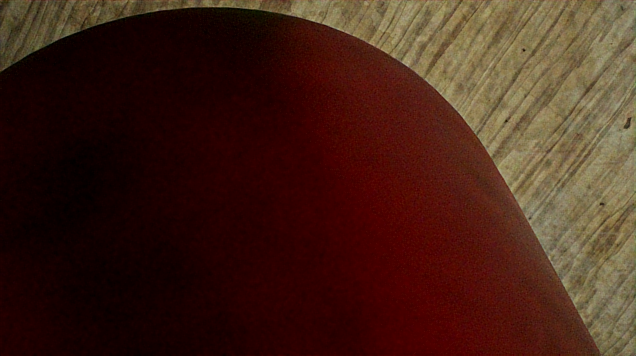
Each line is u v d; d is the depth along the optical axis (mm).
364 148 143
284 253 123
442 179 145
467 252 133
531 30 355
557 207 372
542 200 373
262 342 112
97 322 118
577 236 373
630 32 346
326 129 144
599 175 364
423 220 134
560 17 351
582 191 368
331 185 134
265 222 127
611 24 347
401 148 147
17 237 133
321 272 121
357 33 372
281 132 141
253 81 150
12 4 406
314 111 147
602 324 381
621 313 378
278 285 119
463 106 370
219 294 118
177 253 123
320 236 126
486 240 138
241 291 118
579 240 374
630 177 361
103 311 119
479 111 369
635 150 358
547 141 365
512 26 356
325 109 148
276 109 145
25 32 408
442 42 364
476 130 371
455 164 152
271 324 114
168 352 112
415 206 136
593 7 347
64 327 118
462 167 153
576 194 369
